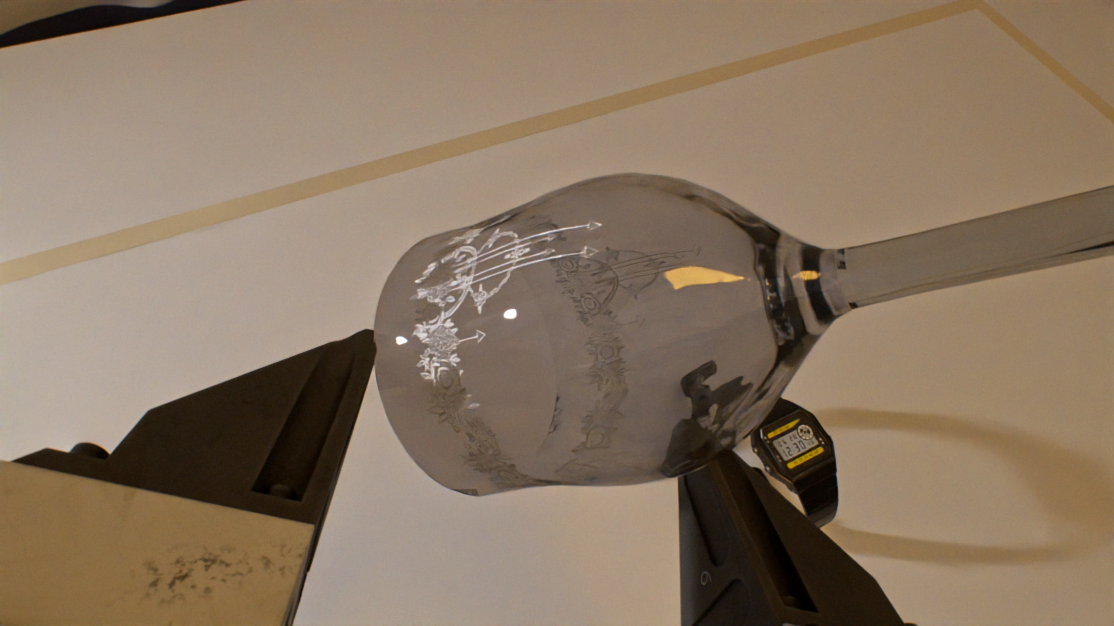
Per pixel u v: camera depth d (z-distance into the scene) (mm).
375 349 140
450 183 422
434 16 507
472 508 317
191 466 95
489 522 315
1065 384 385
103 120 423
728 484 147
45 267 364
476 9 516
